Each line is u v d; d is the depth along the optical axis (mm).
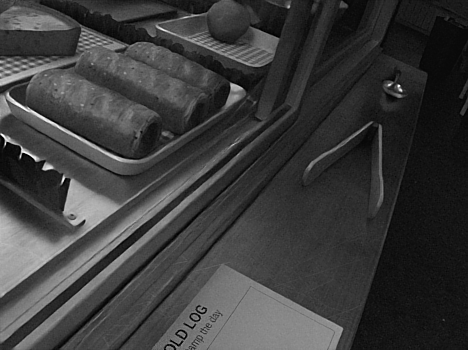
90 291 239
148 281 301
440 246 1687
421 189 2039
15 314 242
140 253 278
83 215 331
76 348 239
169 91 440
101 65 456
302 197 480
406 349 1204
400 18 6128
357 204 499
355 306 365
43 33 497
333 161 553
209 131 489
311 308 351
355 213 482
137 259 278
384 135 688
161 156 399
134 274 285
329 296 367
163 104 438
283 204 460
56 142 397
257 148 432
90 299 240
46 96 396
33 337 206
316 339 323
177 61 511
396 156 636
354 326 346
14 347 198
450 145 2639
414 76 1065
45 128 388
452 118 3115
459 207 2002
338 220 463
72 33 516
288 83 588
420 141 2539
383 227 474
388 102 831
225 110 491
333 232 443
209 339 300
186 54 593
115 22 622
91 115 385
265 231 416
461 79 4348
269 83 509
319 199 486
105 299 259
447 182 2187
